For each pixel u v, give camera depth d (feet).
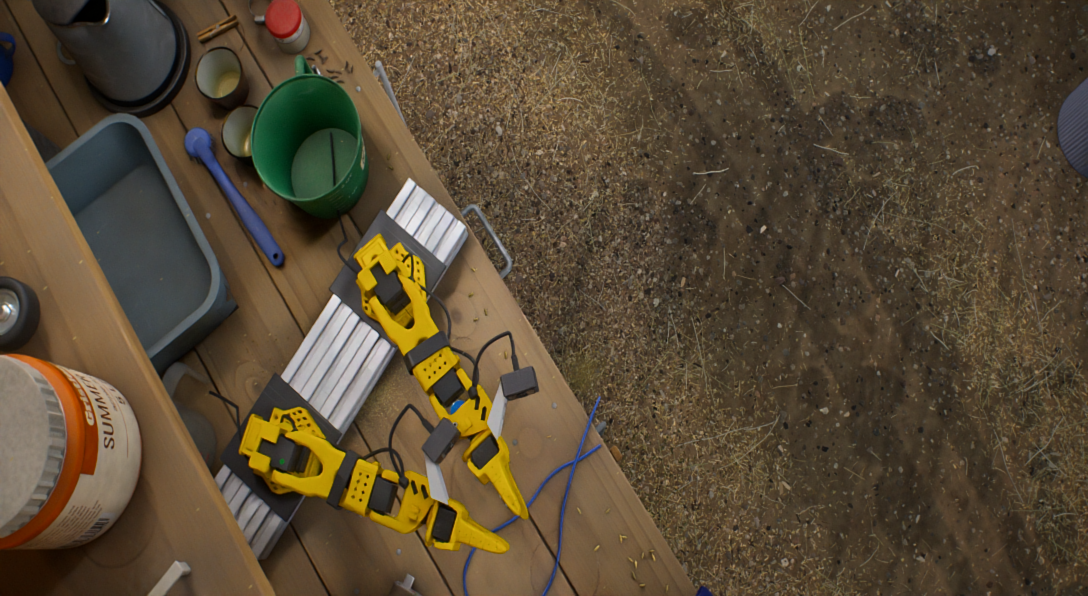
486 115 7.929
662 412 7.409
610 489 4.375
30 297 2.762
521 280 7.629
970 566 7.155
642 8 8.114
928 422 7.375
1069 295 7.578
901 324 7.535
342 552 4.326
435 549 4.325
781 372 7.463
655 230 7.714
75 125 4.763
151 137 4.308
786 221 7.719
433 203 4.531
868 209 7.735
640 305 7.585
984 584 7.127
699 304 7.582
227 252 4.621
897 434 7.357
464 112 7.937
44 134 4.754
